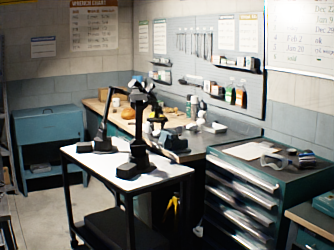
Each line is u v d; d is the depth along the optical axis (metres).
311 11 1.878
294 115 2.156
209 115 2.992
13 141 3.859
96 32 4.073
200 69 3.022
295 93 2.126
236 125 2.679
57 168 3.824
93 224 2.455
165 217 2.736
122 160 2.256
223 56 2.677
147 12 3.872
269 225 1.704
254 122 2.518
